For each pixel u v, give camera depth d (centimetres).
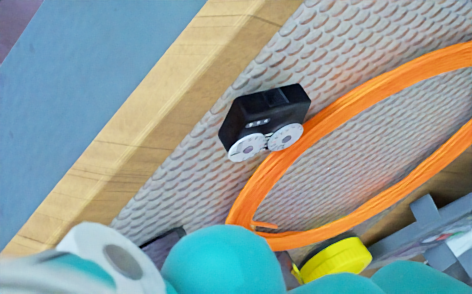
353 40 35.1
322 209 54.3
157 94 32.5
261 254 10.8
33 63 42.0
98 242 10.0
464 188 70.3
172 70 32.0
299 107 33.6
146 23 35.6
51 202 37.4
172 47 32.1
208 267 10.3
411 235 64.6
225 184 41.8
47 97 40.8
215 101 33.5
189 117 33.5
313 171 46.9
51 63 40.8
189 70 31.2
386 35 36.3
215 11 30.4
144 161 34.9
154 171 36.2
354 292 10.8
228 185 42.1
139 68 35.7
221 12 30.2
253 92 34.5
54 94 40.4
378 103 42.9
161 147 34.6
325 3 31.2
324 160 46.3
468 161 63.0
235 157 34.3
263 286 10.5
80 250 9.4
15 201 42.3
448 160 55.5
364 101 38.7
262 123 33.2
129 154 33.7
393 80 38.3
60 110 39.9
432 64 39.1
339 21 33.0
